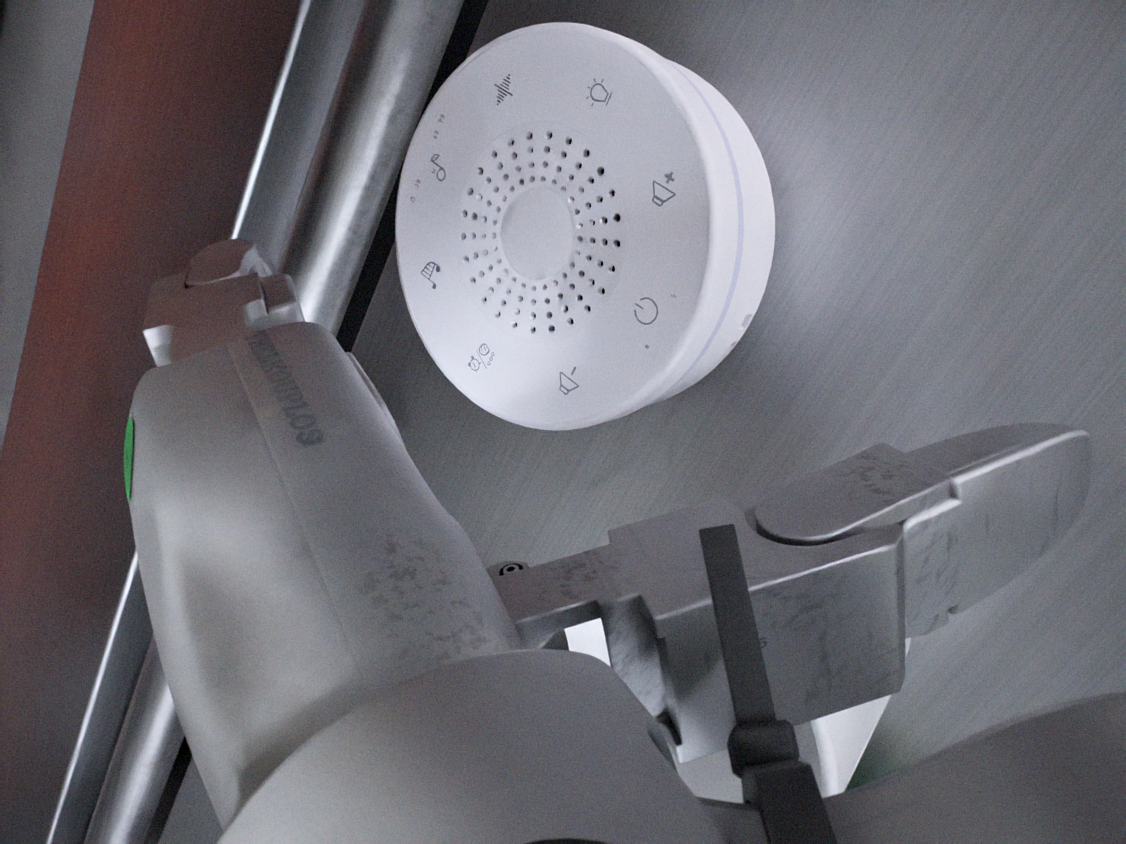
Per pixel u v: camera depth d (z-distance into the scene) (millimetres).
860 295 245
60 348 470
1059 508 146
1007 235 224
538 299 238
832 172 245
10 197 487
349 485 115
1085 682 228
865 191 241
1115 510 219
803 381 258
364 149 344
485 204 243
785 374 260
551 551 317
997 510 137
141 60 398
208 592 105
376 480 116
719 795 231
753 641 95
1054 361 222
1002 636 237
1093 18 208
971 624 241
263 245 395
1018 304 224
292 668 99
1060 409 222
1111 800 68
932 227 233
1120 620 221
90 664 499
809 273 252
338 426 122
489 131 239
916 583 134
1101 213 212
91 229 439
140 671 521
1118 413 216
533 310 240
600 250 226
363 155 345
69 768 531
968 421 235
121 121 413
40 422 493
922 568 133
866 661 129
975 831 71
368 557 108
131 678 519
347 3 351
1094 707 74
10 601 543
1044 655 232
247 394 129
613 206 222
